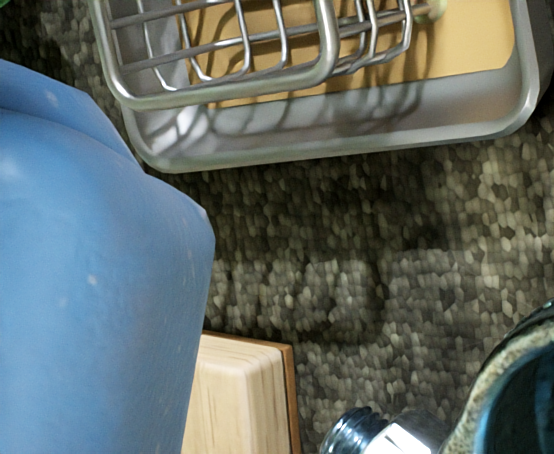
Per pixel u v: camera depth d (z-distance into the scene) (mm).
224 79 278
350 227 289
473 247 273
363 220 287
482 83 259
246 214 304
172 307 53
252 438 296
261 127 288
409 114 266
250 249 305
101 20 263
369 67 273
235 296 311
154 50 298
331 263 294
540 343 232
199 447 304
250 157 280
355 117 274
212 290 315
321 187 291
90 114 58
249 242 305
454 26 260
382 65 271
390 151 279
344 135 268
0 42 334
